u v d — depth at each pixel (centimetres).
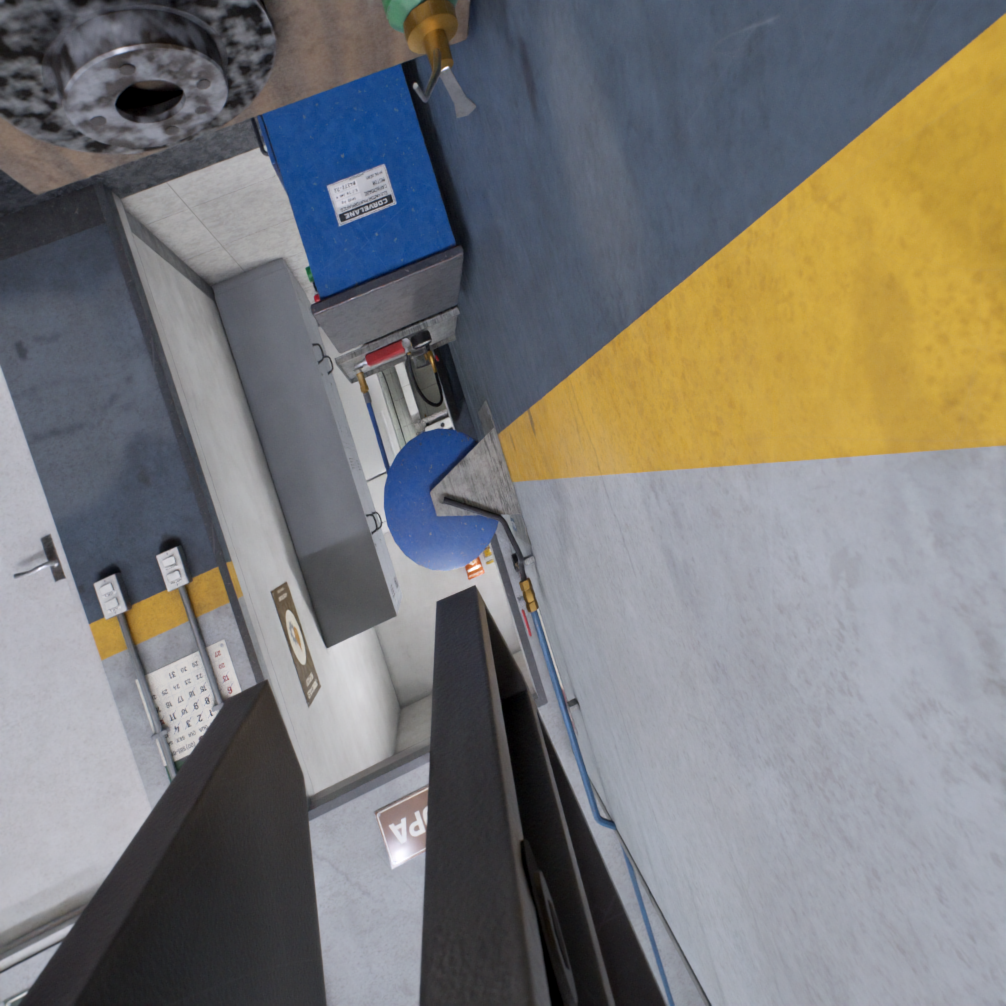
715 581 61.5
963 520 29.7
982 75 22.8
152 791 249.6
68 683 255.5
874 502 35.4
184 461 250.0
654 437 65.8
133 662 245.5
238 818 5.7
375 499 518.5
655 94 44.8
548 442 120.8
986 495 28.0
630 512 82.3
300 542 377.9
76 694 255.9
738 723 67.0
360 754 382.4
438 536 192.6
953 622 32.3
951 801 36.8
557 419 107.4
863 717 43.1
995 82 22.4
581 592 135.3
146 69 59.5
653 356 59.6
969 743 33.8
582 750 233.2
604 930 6.0
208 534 251.3
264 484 355.7
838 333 34.1
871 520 36.1
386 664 585.4
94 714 256.8
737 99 36.3
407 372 585.4
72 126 66.4
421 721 530.1
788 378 39.8
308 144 132.0
